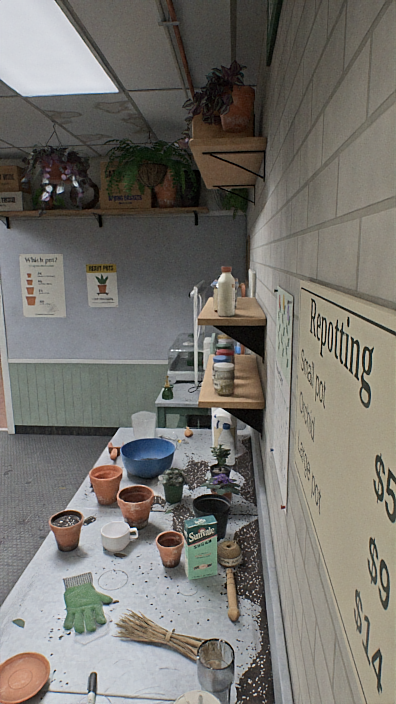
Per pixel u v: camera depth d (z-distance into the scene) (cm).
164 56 215.5
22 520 329.9
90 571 140.7
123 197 405.0
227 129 180.0
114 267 447.1
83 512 173.3
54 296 458.2
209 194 426.0
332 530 46.7
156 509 174.8
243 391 177.2
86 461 423.8
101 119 313.3
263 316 162.7
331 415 47.5
